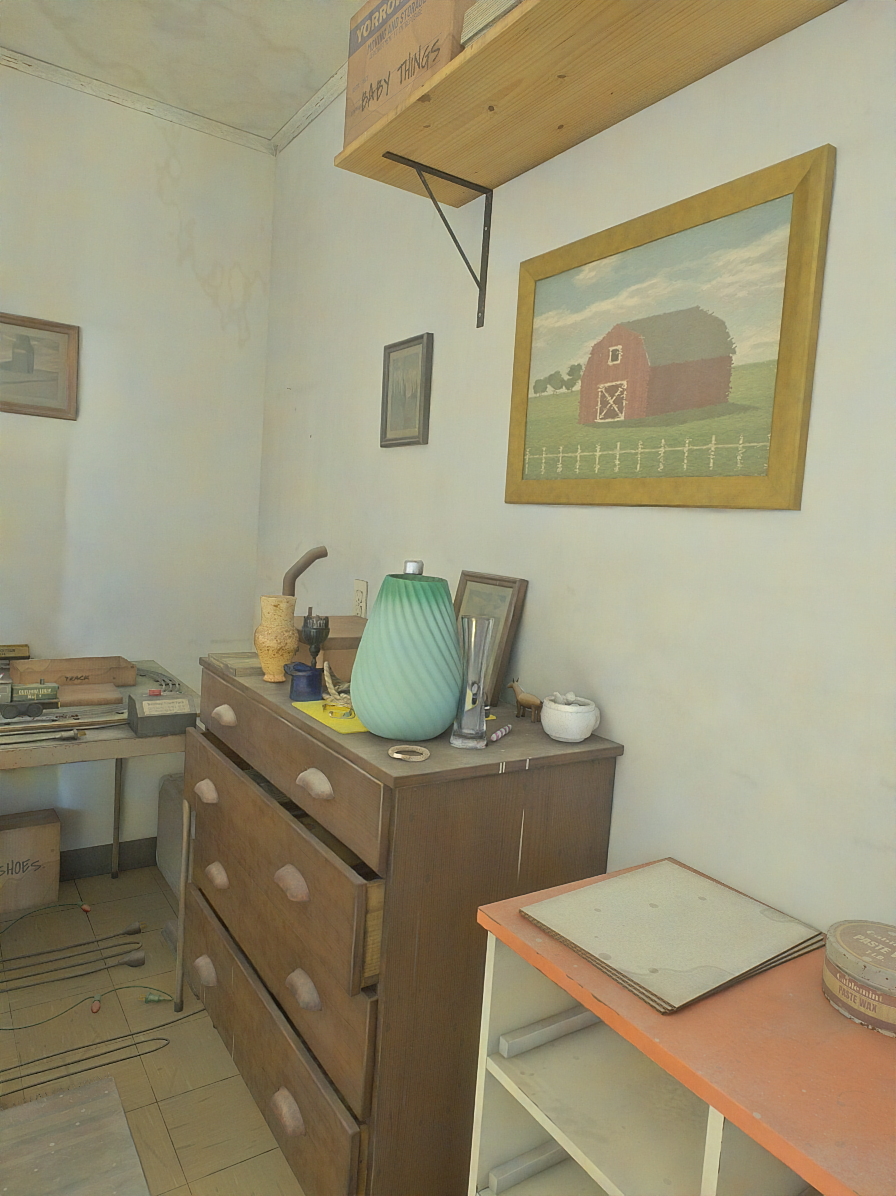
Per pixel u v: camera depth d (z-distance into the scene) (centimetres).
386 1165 112.7
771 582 107.2
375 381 203.1
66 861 251.0
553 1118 90.9
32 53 218.6
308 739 127.5
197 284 254.4
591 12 104.5
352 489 213.4
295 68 217.0
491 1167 103.4
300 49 208.0
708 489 113.8
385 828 107.9
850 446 98.2
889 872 93.6
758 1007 82.6
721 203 111.9
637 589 127.4
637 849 126.7
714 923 97.7
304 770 128.7
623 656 129.8
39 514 236.4
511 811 118.6
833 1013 82.4
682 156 120.7
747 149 111.1
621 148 131.4
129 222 241.4
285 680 160.5
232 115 245.1
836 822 99.2
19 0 195.7
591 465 134.6
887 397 94.5
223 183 255.5
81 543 243.7
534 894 104.8
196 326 255.7
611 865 131.5
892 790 93.5
